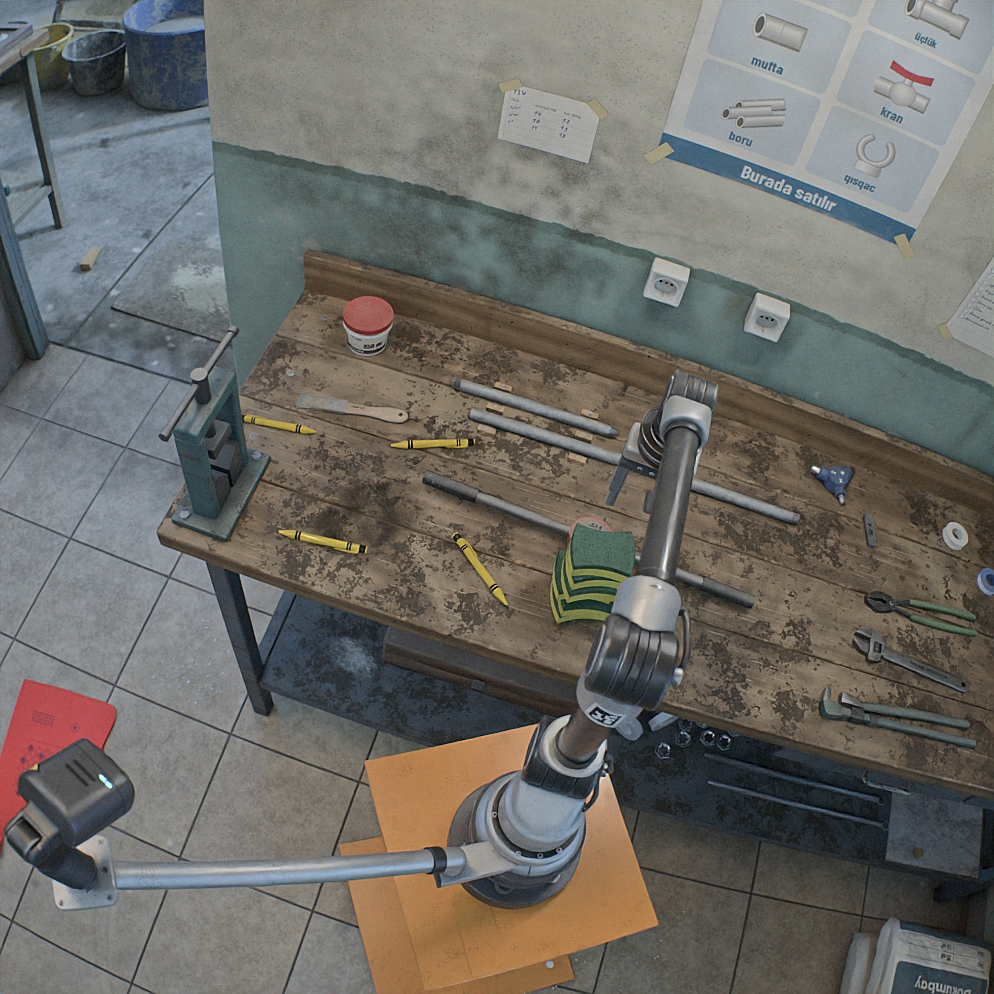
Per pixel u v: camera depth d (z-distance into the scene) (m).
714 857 1.940
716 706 1.236
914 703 1.281
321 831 1.853
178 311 2.646
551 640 1.259
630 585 0.669
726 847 1.958
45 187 2.639
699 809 1.783
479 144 1.262
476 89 1.180
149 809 1.806
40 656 1.957
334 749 1.966
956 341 1.278
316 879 0.760
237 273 1.634
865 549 1.439
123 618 2.056
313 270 1.538
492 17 1.072
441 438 1.433
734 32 0.991
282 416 1.412
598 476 1.437
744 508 1.446
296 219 1.483
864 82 0.985
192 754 1.899
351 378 1.478
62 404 2.389
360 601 1.249
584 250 1.380
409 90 1.208
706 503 1.440
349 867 0.783
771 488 1.481
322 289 1.573
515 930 1.037
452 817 1.113
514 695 1.822
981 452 1.449
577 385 1.544
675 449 0.764
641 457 0.917
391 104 1.237
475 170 1.305
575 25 1.052
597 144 1.207
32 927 1.590
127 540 2.178
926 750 1.236
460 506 1.365
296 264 1.576
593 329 1.517
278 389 1.443
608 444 1.478
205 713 1.961
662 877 1.899
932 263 1.180
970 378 1.327
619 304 1.453
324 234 1.497
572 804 0.872
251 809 1.853
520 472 1.418
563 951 1.029
